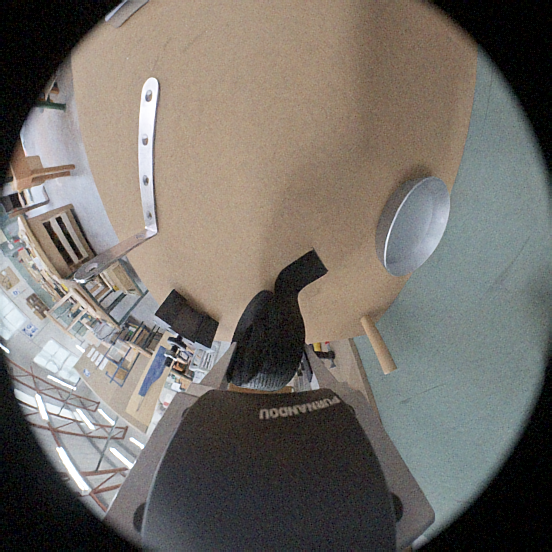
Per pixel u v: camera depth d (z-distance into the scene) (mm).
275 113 52
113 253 52
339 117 51
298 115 52
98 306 568
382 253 88
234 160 68
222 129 55
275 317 84
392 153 58
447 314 72
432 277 95
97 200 583
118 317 1622
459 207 55
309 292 139
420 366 93
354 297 147
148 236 82
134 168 57
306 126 56
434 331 85
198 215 88
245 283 131
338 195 81
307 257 112
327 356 328
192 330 143
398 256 107
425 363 87
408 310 130
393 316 158
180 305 137
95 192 532
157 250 104
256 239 103
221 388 55
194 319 154
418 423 64
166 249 104
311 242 104
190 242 102
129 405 759
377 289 141
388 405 123
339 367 293
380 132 51
